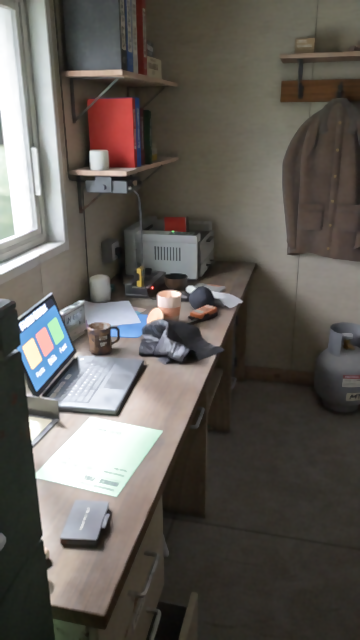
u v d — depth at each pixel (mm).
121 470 1259
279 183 2902
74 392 1582
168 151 2984
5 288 1814
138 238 2723
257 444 2669
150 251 2731
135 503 1154
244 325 3182
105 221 2652
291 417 2908
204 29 2733
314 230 2825
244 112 2822
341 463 2519
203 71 2801
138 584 1158
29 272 1963
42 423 1449
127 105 2206
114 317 2224
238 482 2393
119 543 1046
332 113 2610
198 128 2904
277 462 2529
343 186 2693
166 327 1866
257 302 3161
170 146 2972
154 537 1266
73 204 2282
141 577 1178
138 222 2903
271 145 2846
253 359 3292
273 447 2644
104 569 986
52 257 2127
